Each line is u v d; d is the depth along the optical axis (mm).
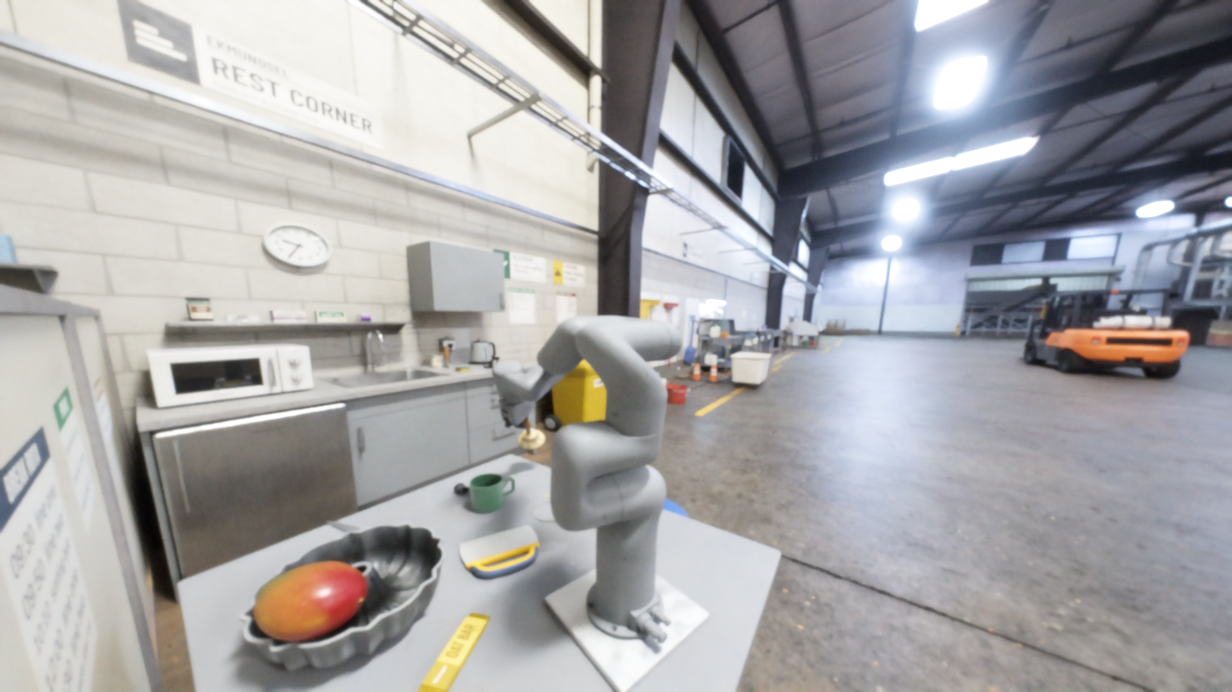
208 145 1579
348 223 2031
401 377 2238
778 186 10629
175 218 1525
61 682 333
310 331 1944
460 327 2674
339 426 1563
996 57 6492
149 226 1473
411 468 1886
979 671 1022
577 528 458
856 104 7662
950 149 10047
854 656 1066
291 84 1773
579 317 591
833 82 6887
